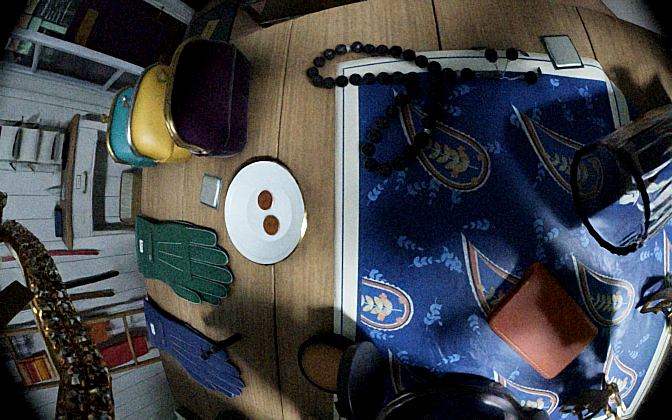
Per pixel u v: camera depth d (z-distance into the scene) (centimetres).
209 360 27.7
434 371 17.9
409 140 19.1
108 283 118.3
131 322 131.1
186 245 28.2
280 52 24.0
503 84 16.0
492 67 16.2
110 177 122.3
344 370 14.8
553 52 13.4
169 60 151.9
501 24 15.5
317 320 22.2
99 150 112.1
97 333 91.7
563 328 12.6
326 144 21.9
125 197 128.8
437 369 17.8
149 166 32.2
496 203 16.6
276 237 23.2
